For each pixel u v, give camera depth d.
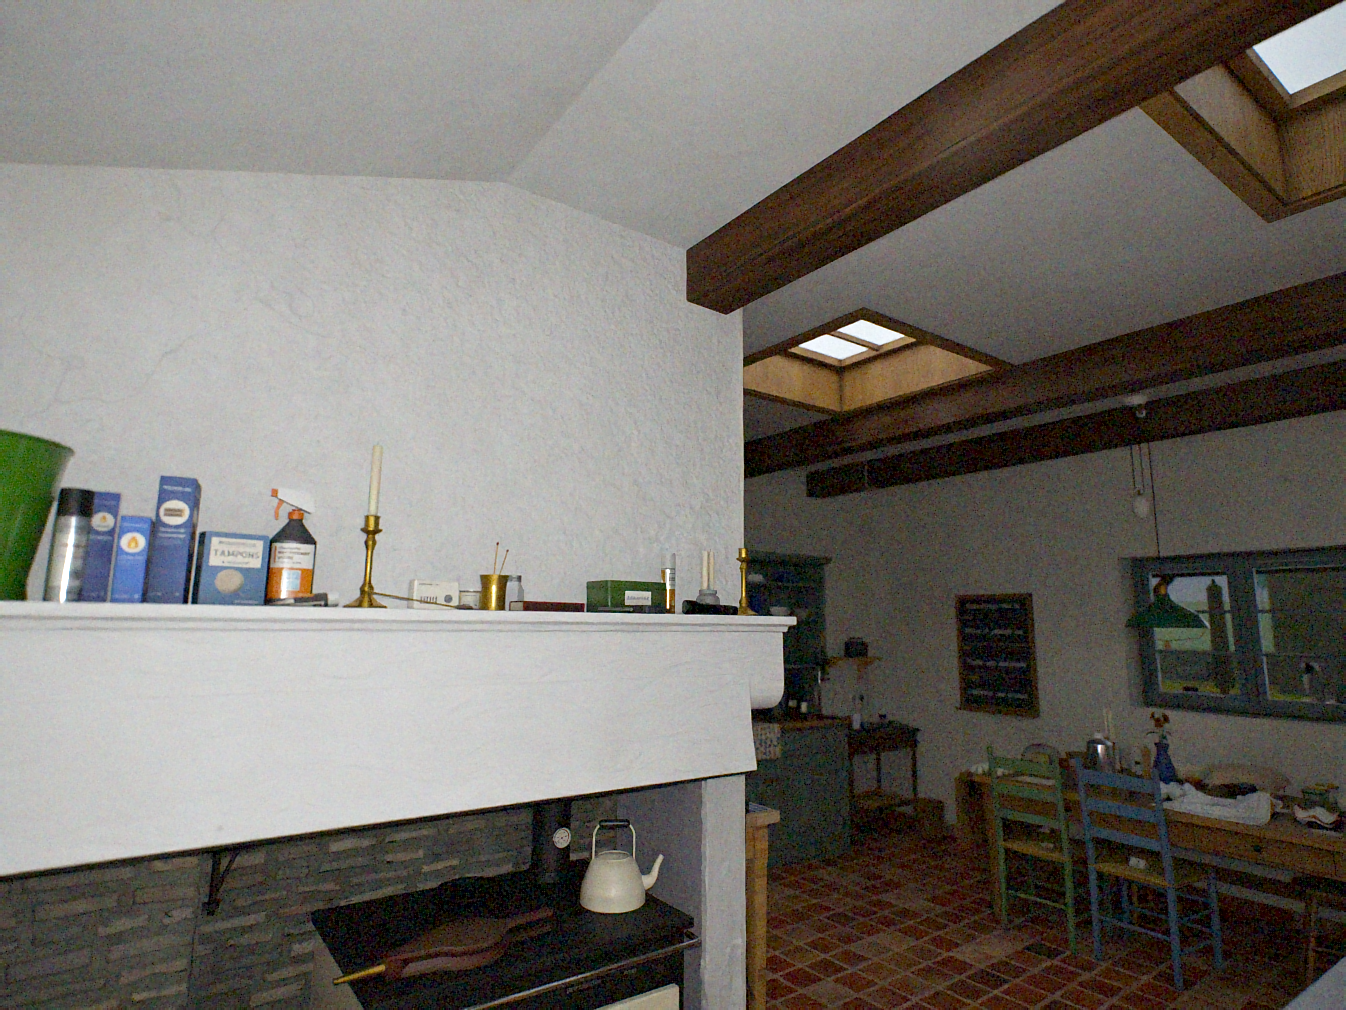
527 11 1.455
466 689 1.709
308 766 1.495
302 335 1.789
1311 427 4.216
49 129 1.438
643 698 1.979
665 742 1.990
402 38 1.439
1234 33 1.357
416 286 1.971
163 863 1.697
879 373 4.212
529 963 1.759
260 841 1.418
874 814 6.242
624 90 1.785
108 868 1.643
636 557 2.269
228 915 1.989
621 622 1.916
